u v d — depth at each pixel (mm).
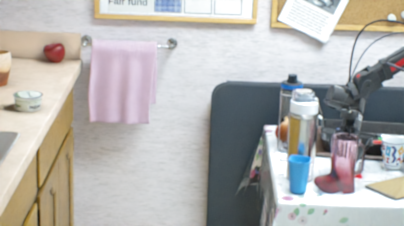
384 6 3451
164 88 3568
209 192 3587
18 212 2511
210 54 3528
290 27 3473
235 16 3470
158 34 3510
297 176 2734
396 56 2806
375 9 3454
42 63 3448
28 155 2499
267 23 3491
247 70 3543
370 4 3450
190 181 3671
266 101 3493
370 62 3527
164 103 3584
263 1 3469
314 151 2823
